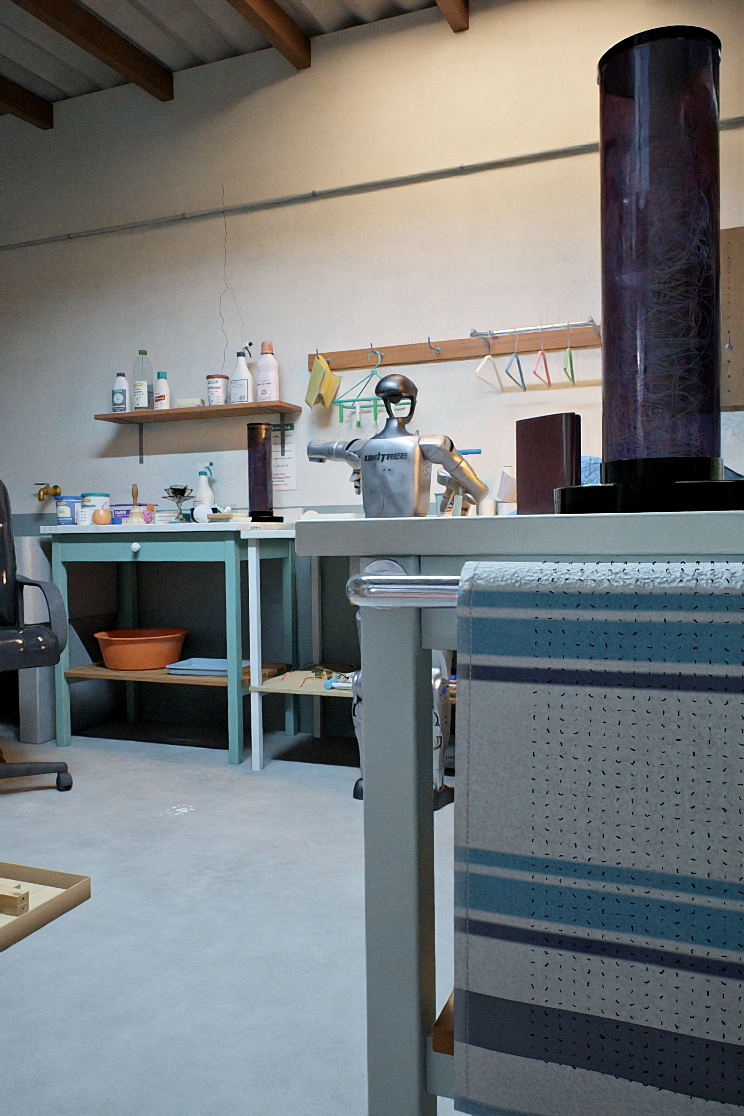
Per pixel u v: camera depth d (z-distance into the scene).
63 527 3.340
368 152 3.406
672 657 0.487
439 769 2.604
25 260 4.064
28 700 3.470
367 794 0.659
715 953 0.482
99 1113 1.246
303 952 1.715
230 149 3.637
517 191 3.192
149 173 3.791
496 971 0.531
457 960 0.541
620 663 0.498
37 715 3.456
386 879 0.655
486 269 3.244
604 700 0.502
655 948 0.495
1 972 1.653
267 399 3.461
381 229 3.395
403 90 3.344
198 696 3.779
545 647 0.513
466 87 3.251
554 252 3.148
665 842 0.491
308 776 2.951
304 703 3.586
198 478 3.745
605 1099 0.509
